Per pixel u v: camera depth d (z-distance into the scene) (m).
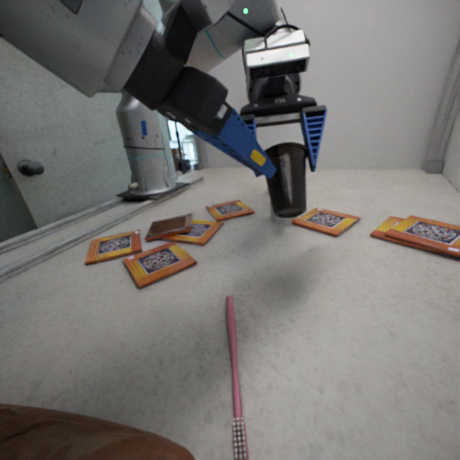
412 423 0.224
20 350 0.331
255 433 0.223
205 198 0.830
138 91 0.208
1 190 1.225
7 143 1.006
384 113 0.896
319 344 0.295
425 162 0.872
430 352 0.279
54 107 1.141
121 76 0.193
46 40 0.161
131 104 0.740
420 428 0.221
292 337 0.306
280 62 0.368
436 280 0.379
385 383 0.253
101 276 0.464
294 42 0.399
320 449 0.211
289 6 0.897
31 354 0.323
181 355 0.297
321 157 1.042
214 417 0.237
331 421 0.227
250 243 0.526
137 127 0.760
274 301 0.364
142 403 0.254
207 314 0.352
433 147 0.847
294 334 0.310
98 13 0.156
